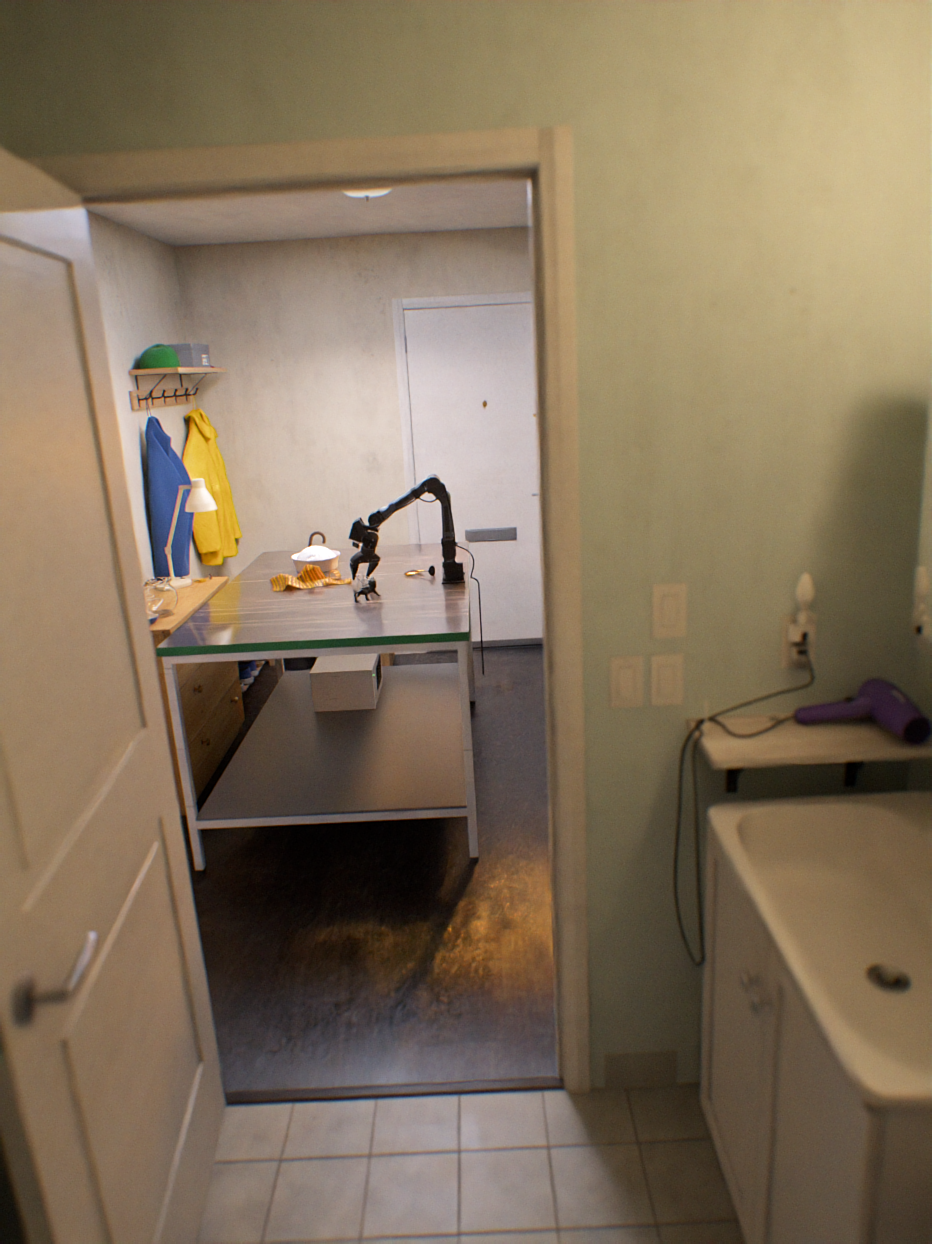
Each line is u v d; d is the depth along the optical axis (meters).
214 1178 1.966
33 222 1.363
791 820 1.751
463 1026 2.387
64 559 1.397
